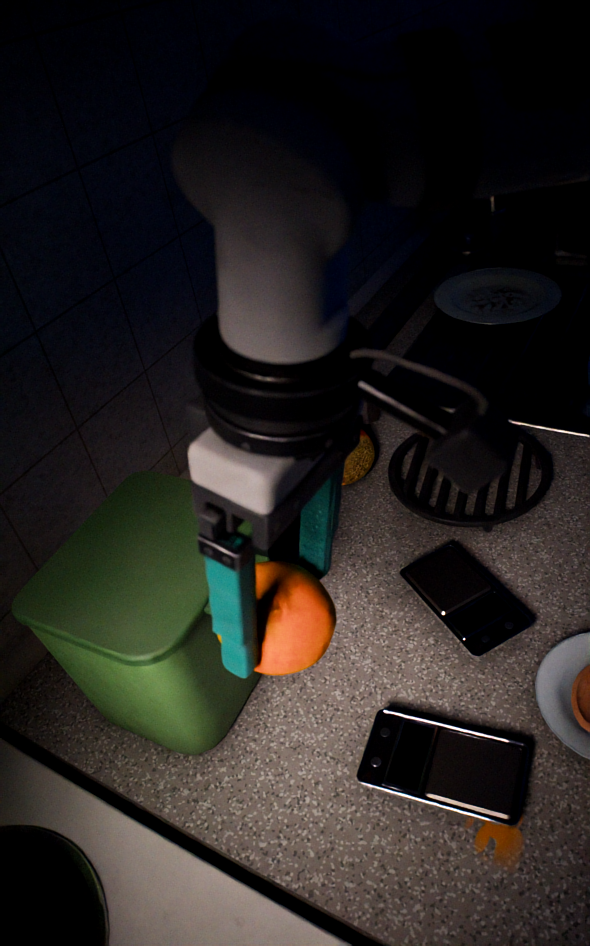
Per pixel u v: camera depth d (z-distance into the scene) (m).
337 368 0.252
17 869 0.496
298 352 0.235
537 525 0.701
